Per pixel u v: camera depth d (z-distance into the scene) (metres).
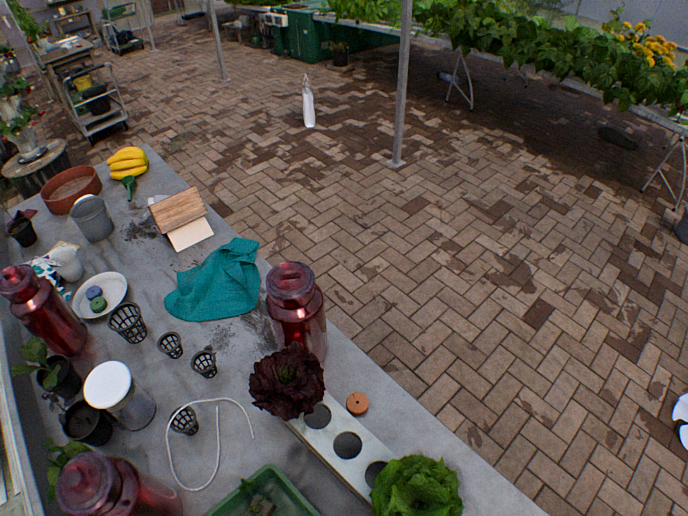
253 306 0.931
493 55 3.047
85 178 1.377
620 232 2.431
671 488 1.248
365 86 4.261
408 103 3.898
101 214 1.088
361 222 2.487
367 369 0.822
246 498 0.623
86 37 6.835
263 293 0.976
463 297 2.042
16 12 4.493
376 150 3.162
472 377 1.700
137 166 1.377
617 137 3.545
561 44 2.632
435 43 3.423
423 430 0.722
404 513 0.480
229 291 0.973
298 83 4.358
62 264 0.972
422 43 5.797
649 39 2.807
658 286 2.064
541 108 3.956
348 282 2.121
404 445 0.702
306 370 0.661
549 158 3.133
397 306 2.001
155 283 1.000
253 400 0.769
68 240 1.135
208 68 4.996
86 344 0.854
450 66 4.907
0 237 1.084
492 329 1.888
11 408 0.622
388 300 2.030
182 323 0.907
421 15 3.450
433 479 0.505
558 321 1.908
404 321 1.931
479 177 2.878
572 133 3.528
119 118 3.446
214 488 0.639
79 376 0.772
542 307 1.978
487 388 1.657
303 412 0.668
